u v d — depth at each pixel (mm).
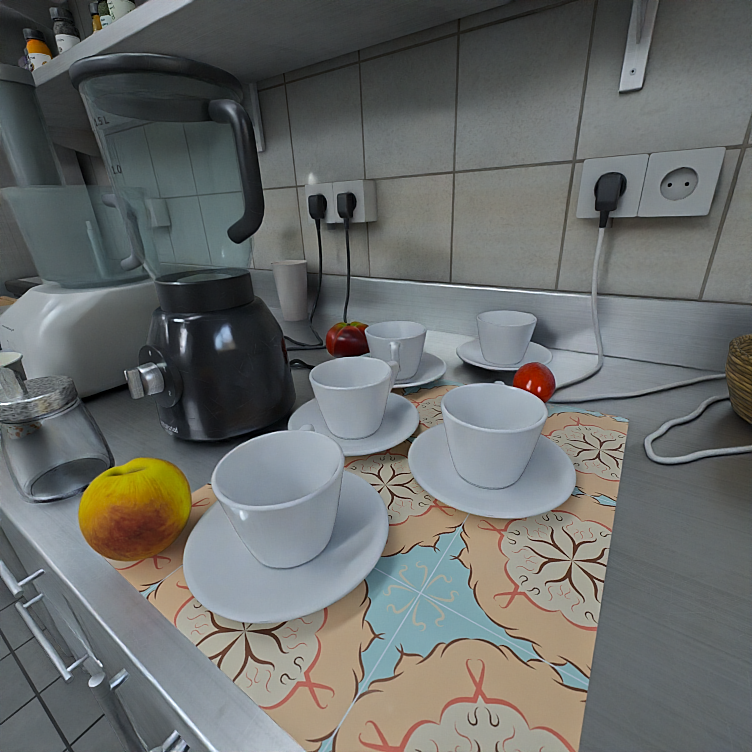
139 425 496
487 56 613
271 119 884
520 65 594
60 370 534
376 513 307
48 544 319
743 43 466
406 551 295
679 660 221
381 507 311
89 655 738
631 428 446
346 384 469
